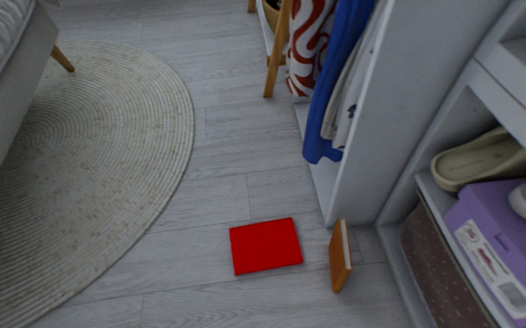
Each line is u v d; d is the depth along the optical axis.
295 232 1.037
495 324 0.626
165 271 1.007
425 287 0.824
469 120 0.636
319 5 0.839
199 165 1.242
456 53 0.536
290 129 1.321
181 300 0.954
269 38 1.417
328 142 1.043
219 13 1.886
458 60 0.549
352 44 0.749
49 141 1.355
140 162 1.262
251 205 1.123
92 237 1.084
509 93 0.485
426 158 0.729
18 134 1.388
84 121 1.413
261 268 0.977
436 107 0.636
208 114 1.404
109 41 1.783
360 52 0.696
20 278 1.023
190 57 1.655
